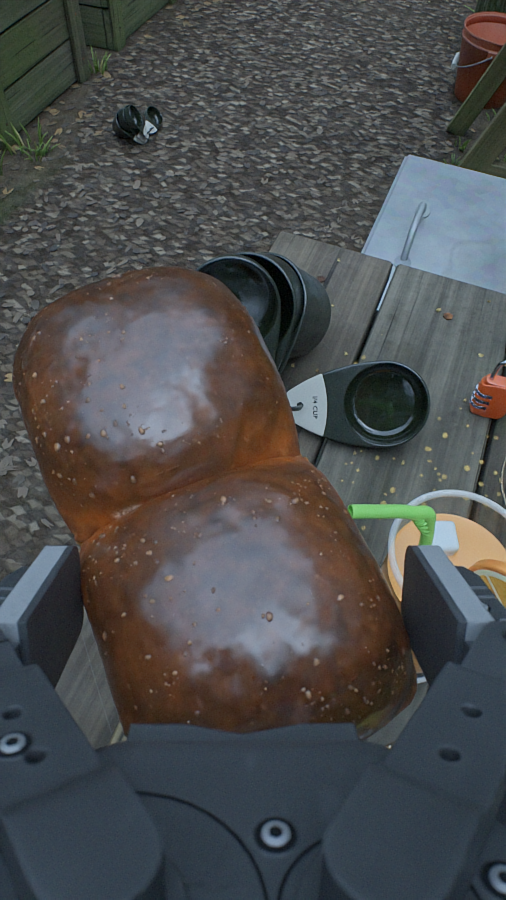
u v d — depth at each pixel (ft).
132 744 0.265
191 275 0.549
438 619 0.399
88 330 0.505
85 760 0.228
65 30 6.677
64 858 0.179
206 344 0.499
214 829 0.222
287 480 0.480
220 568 0.423
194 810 0.230
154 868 0.176
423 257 2.900
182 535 0.442
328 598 0.419
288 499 0.459
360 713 0.414
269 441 0.526
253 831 0.221
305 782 0.244
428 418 1.625
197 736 0.274
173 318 0.502
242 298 1.476
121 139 6.556
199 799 0.235
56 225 5.758
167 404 0.480
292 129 6.742
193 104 6.973
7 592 0.422
